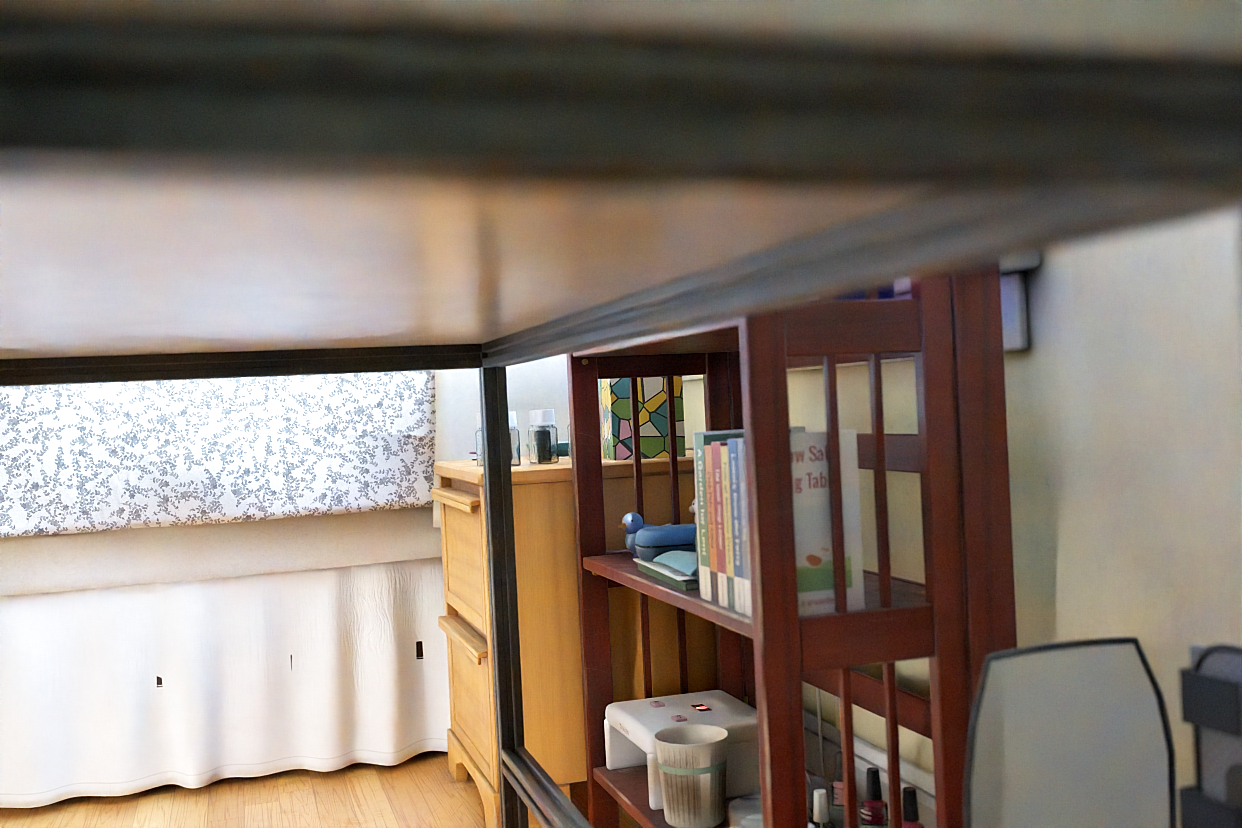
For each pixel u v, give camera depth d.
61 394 2.026
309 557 2.185
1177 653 1.167
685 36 0.280
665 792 1.543
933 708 1.259
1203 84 0.322
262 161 0.253
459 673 2.080
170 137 0.248
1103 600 1.264
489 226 0.556
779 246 0.672
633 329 0.930
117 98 0.251
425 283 0.788
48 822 2.007
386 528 2.232
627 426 1.903
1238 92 0.325
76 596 2.082
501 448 1.536
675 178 0.299
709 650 1.905
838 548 1.219
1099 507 1.263
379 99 0.266
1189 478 1.142
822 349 1.213
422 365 1.507
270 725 2.165
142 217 0.487
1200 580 1.135
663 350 1.708
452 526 2.077
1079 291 1.276
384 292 0.833
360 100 0.265
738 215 0.559
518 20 0.263
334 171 0.262
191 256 0.608
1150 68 0.317
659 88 0.280
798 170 0.289
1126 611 1.232
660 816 1.581
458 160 0.265
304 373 1.466
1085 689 1.080
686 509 1.896
